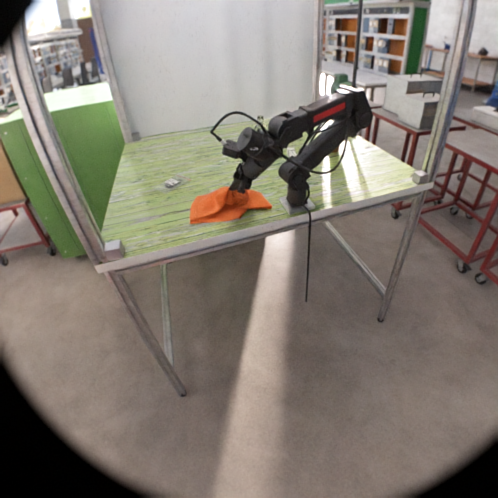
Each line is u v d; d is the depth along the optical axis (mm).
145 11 1174
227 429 1086
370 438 1038
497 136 1775
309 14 1432
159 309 1597
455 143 1658
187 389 1225
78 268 1866
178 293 1695
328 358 1344
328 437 1053
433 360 1298
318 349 1385
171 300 1652
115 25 1154
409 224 1131
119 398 1172
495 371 1210
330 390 1215
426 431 1036
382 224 2213
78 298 1649
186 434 1064
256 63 1474
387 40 3395
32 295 1650
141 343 1415
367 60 3798
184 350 1388
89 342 1404
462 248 1951
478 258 1697
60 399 1131
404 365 1291
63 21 6751
